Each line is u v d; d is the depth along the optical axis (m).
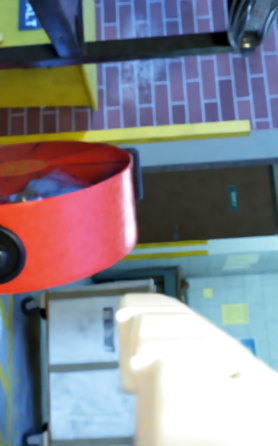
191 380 0.052
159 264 6.047
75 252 1.500
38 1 1.020
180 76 2.525
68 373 3.125
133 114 2.487
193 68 2.532
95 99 2.395
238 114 2.461
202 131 2.445
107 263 1.579
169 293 6.039
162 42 1.363
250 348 6.434
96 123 2.485
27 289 1.481
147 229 6.880
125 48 1.367
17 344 3.171
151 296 0.070
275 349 6.417
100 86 2.533
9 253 1.425
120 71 2.548
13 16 2.139
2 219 1.413
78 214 1.476
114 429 3.043
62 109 2.512
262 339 6.455
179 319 0.063
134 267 6.123
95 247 1.535
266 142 2.555
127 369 0.069
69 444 3.040
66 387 3.108
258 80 2.499
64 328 3.176
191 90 2.504
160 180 7.041
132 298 0.070
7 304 3.030
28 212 1.417
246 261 6.105
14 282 1.474
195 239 6.814
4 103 2.398
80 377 3.113
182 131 2.450
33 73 2.184
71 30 1.170
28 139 2.478
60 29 1.152
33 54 1.373
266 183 6.957
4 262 1.404
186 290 6.616
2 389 2.851
